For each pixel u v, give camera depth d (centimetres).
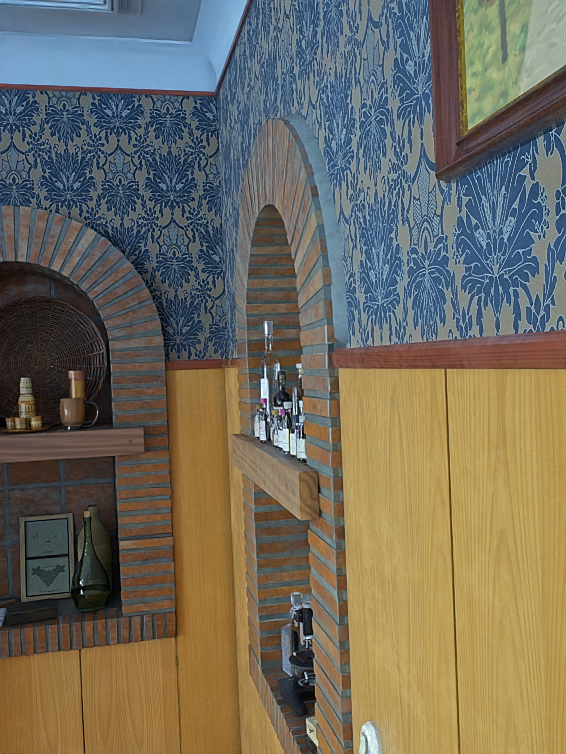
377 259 124.3
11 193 275.5
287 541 232.4
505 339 79.7
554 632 74.5
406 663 114.7
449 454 97.1
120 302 280.7
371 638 130.6
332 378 142.7
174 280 289.1
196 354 291.3
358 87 129.6
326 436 145.1
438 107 93.5
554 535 73.7
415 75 105.8
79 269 277.4
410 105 108.0
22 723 277.0
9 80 274.8
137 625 283.4
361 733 131.3
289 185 166.1
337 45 140.1
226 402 291.2
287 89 179.6
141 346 282.8
